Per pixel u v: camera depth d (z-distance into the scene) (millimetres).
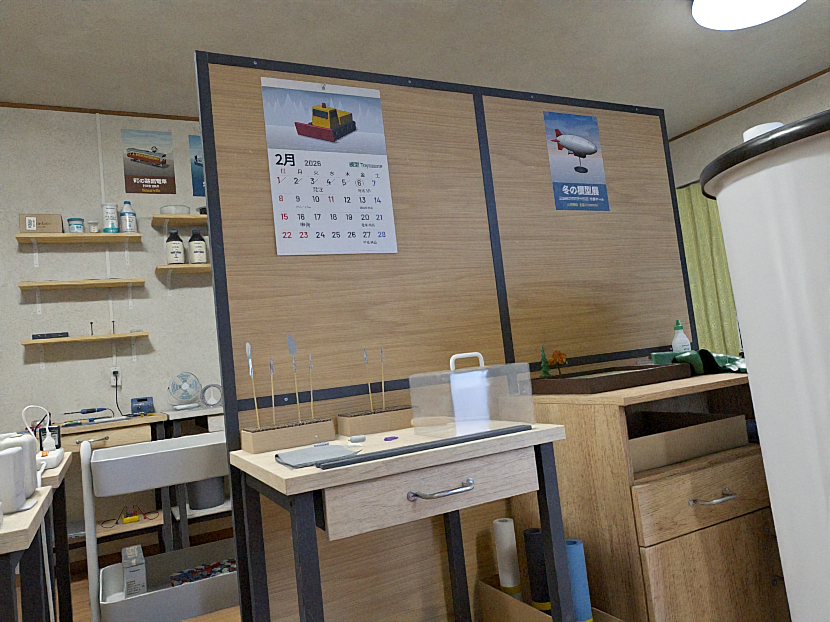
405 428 1353
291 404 1358
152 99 3283
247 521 1234
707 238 4649
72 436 2634
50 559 1207
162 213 3289
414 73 3318
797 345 1022
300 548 901
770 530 1348
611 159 1900
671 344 1918
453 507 1017
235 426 1298
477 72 3389
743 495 1323
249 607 1266
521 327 1666
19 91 3043
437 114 1628
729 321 4489
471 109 1681
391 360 1480
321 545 1349
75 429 2628
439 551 1475
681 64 3576
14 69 2837
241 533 1277
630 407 1788
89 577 1308
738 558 1292
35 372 3056
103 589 1406
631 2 2848
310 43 2896
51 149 3210
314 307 1409
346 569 1368
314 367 1392
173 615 1272
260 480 1031
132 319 3284
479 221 1647
